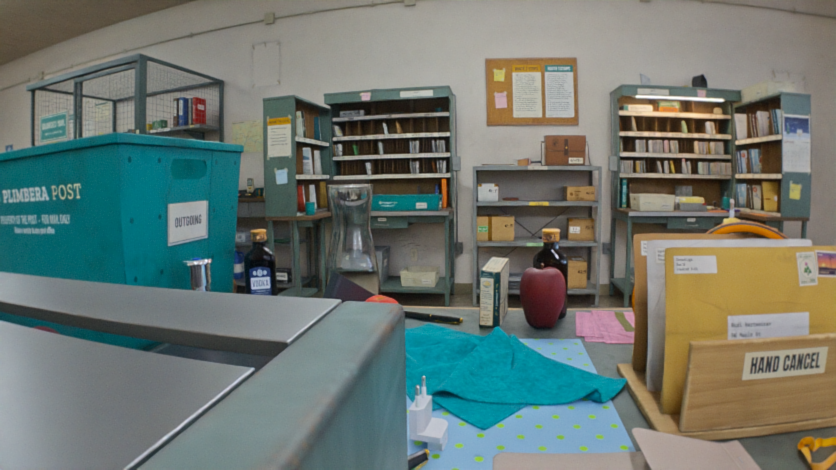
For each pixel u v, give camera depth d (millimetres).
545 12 4064
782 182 2844
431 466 362
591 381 501
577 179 4161
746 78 3742
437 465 363
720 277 395
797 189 2819
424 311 837
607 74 4015
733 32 3722
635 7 3896
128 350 108
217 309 151
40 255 588
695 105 3857
